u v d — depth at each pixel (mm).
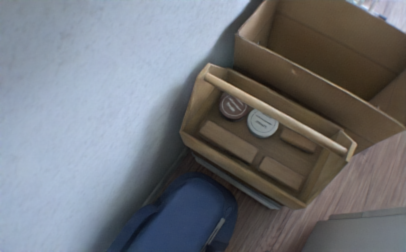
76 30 234
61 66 242
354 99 485
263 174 597
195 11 413
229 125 644
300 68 507
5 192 254
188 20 411
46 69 228
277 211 789
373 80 721
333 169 445
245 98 468
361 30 617
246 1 587
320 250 621
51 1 193
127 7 277
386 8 1130
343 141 480
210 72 506
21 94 216
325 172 482
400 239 360
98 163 408
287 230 766
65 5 208
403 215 389
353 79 769
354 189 809
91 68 282
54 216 368
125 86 361
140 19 308
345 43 678
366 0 1147
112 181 490
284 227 770
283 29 775
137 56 346
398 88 601
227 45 645
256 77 646
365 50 655
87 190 421
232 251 746
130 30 304
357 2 1139
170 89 498
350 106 511
